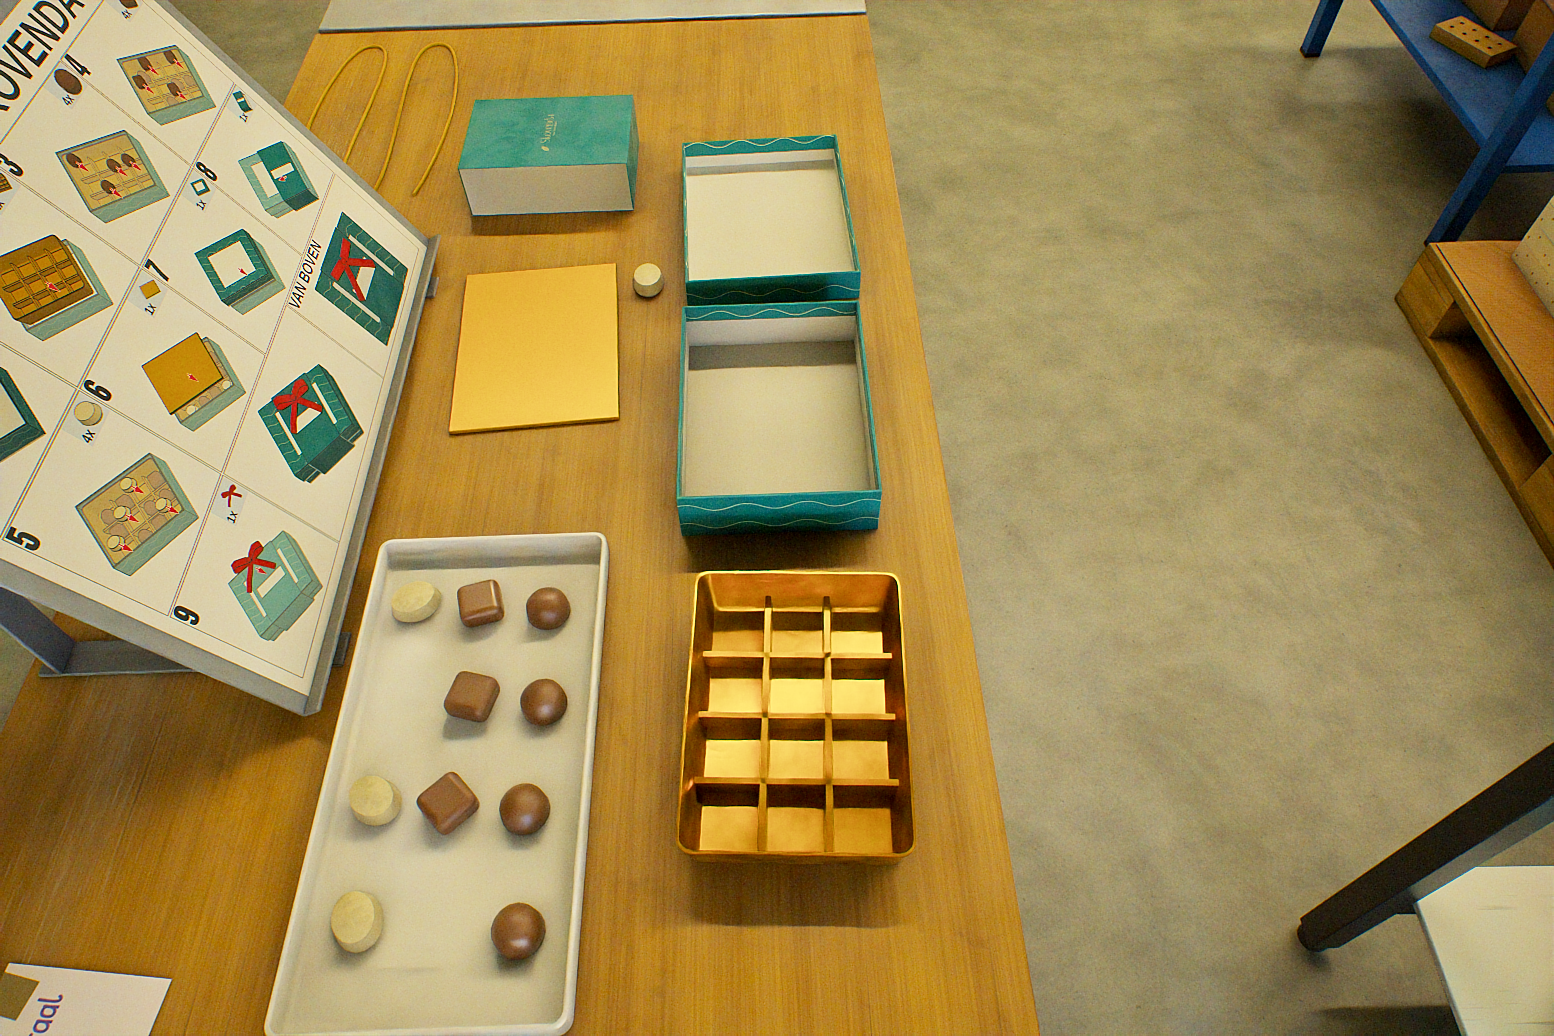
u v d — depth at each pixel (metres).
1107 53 2.716
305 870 0.546
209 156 0.689
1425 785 1.507
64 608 0.510
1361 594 1.704
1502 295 1.915
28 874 0.567
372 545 0.697
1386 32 2.751
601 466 0.734
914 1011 0.517
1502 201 2.314
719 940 0.539
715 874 0.560
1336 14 2.592
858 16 1.103
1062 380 2.009
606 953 0.536
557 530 0.701
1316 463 1.872
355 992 0.525
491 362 0.794
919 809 0.579
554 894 0.552
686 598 0.666
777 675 0.629
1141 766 1.533
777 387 0.774
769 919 0.545
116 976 0.533
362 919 0.531
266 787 0.595
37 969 0.536
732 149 0.931
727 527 0.689
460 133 0.986
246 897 0.557
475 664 0.637
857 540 0.691
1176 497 1.832
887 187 0.923
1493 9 2.320
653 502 0.714
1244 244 2.242
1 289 0.535
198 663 0.562
